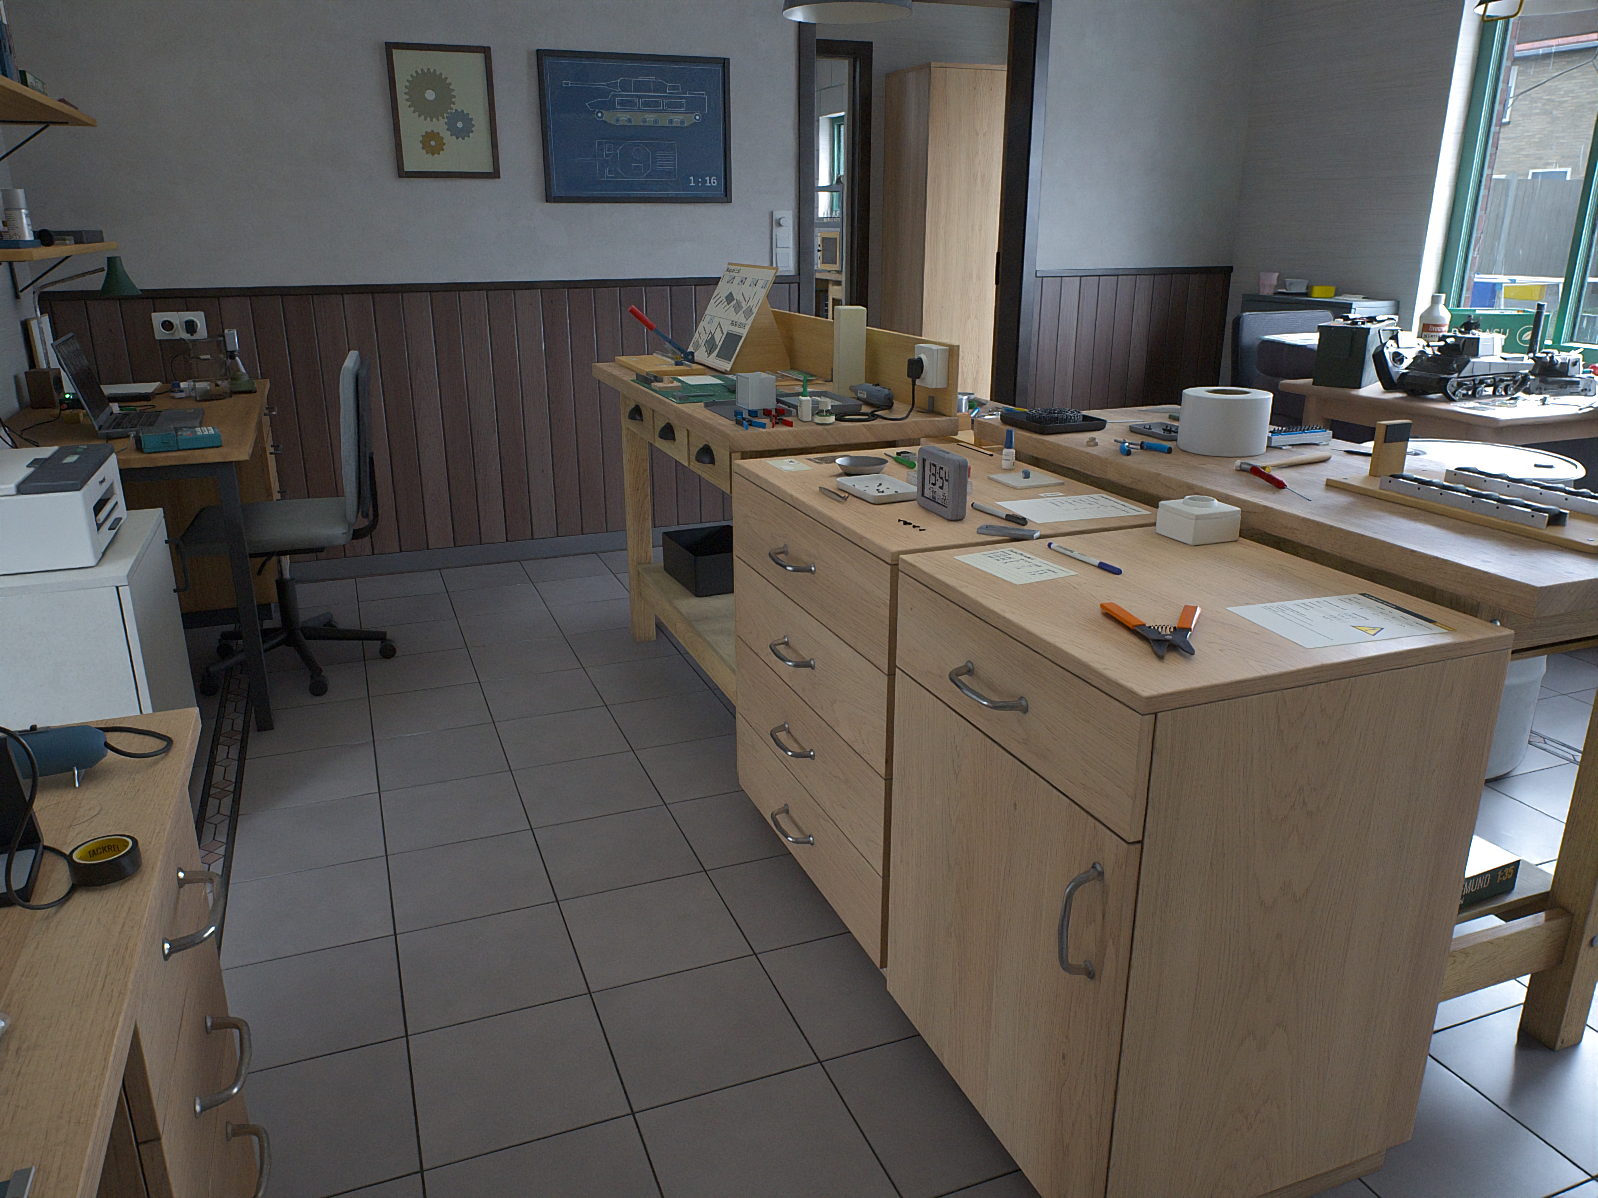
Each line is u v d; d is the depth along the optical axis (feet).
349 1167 5.299
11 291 11.232
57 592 7.098
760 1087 5.779
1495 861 5.862
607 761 9.264
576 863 7.797
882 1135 5.474
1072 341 16.801
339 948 6.895
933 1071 5.884
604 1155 5.362
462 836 8.144
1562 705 10.264
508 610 12.858
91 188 12.007
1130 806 3.974
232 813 8.471
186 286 12.573
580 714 10.146
